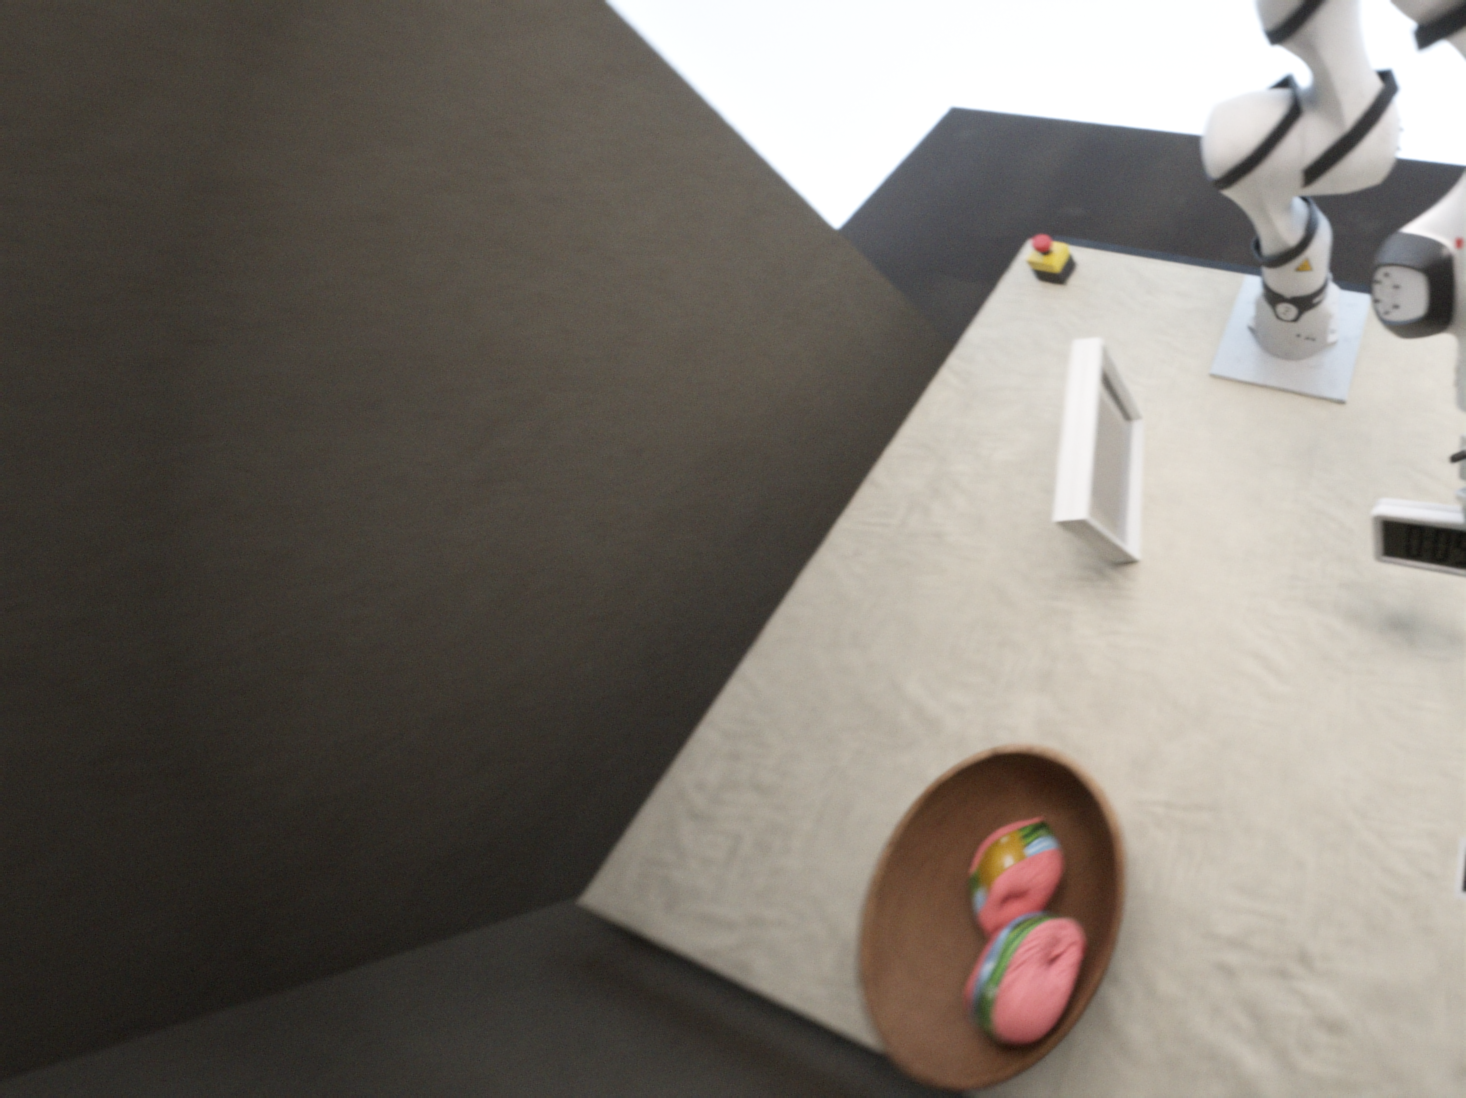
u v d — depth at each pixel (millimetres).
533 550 551
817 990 517
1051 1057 486
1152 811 572
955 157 2489
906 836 474
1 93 302
